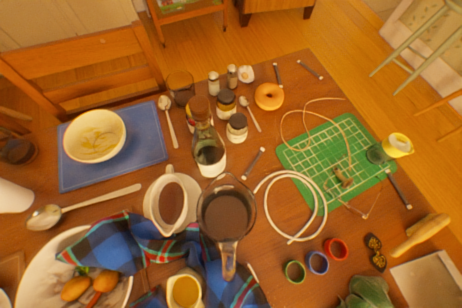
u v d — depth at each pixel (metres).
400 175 0.579
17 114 1.356
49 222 0.500
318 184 0.559
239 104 0.662
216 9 1.637
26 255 0.474
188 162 0.577
